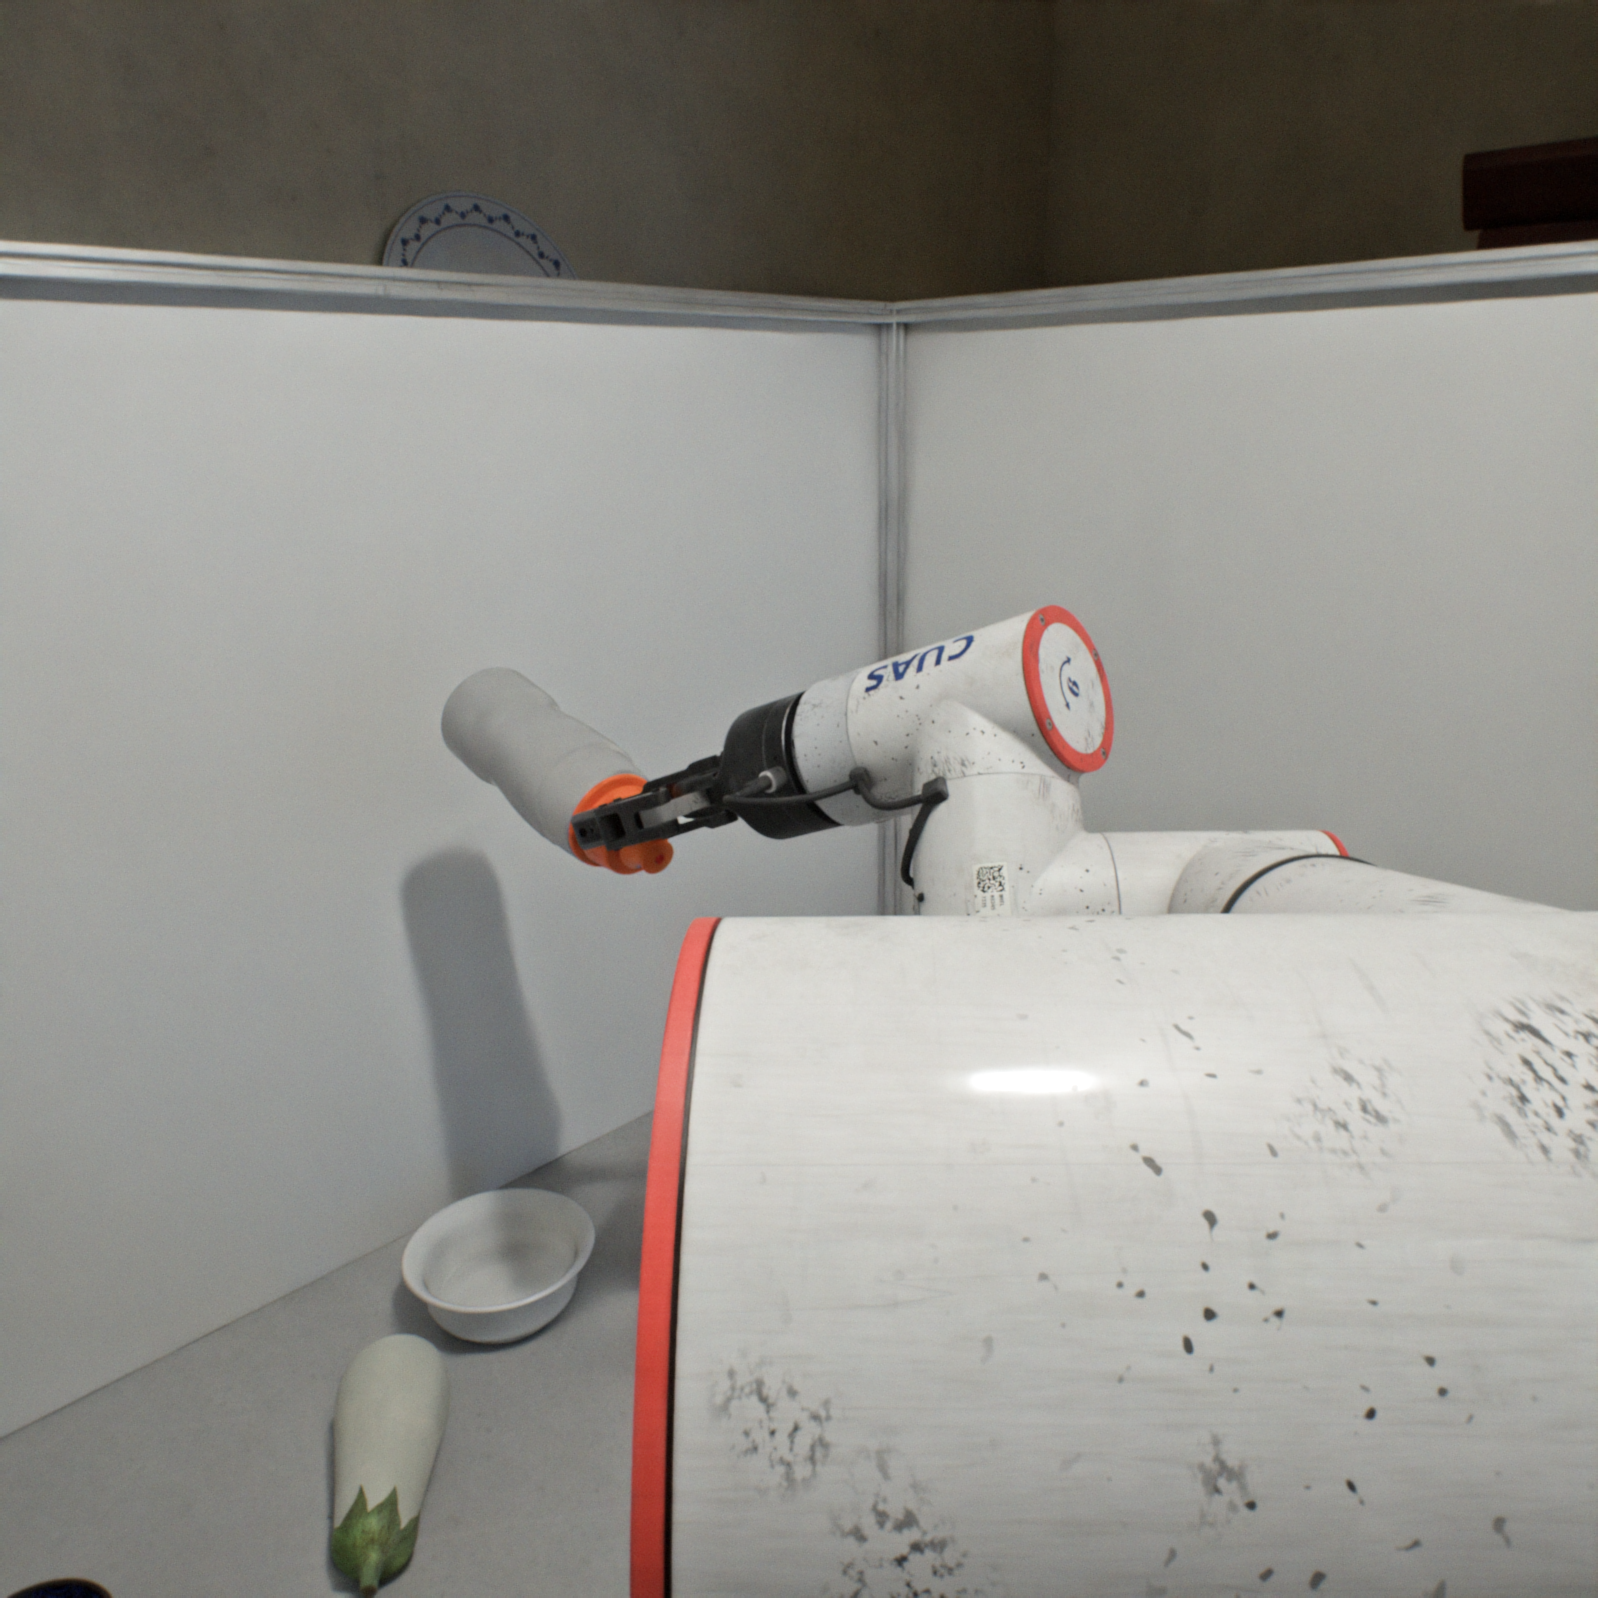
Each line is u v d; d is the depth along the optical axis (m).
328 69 1.201
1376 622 1.004
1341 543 1.010
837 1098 0.129
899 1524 0.110
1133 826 1.211
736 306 1.109
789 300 1.152
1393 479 0.971
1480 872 0.990
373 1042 1.020
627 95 1.449
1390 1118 0.126
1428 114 1.668
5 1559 0.780
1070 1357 0.114
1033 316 1.165
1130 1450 0.111
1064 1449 0.111
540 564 1.041
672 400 1.104
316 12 1.182
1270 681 1.079
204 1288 0.958
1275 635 1.067
